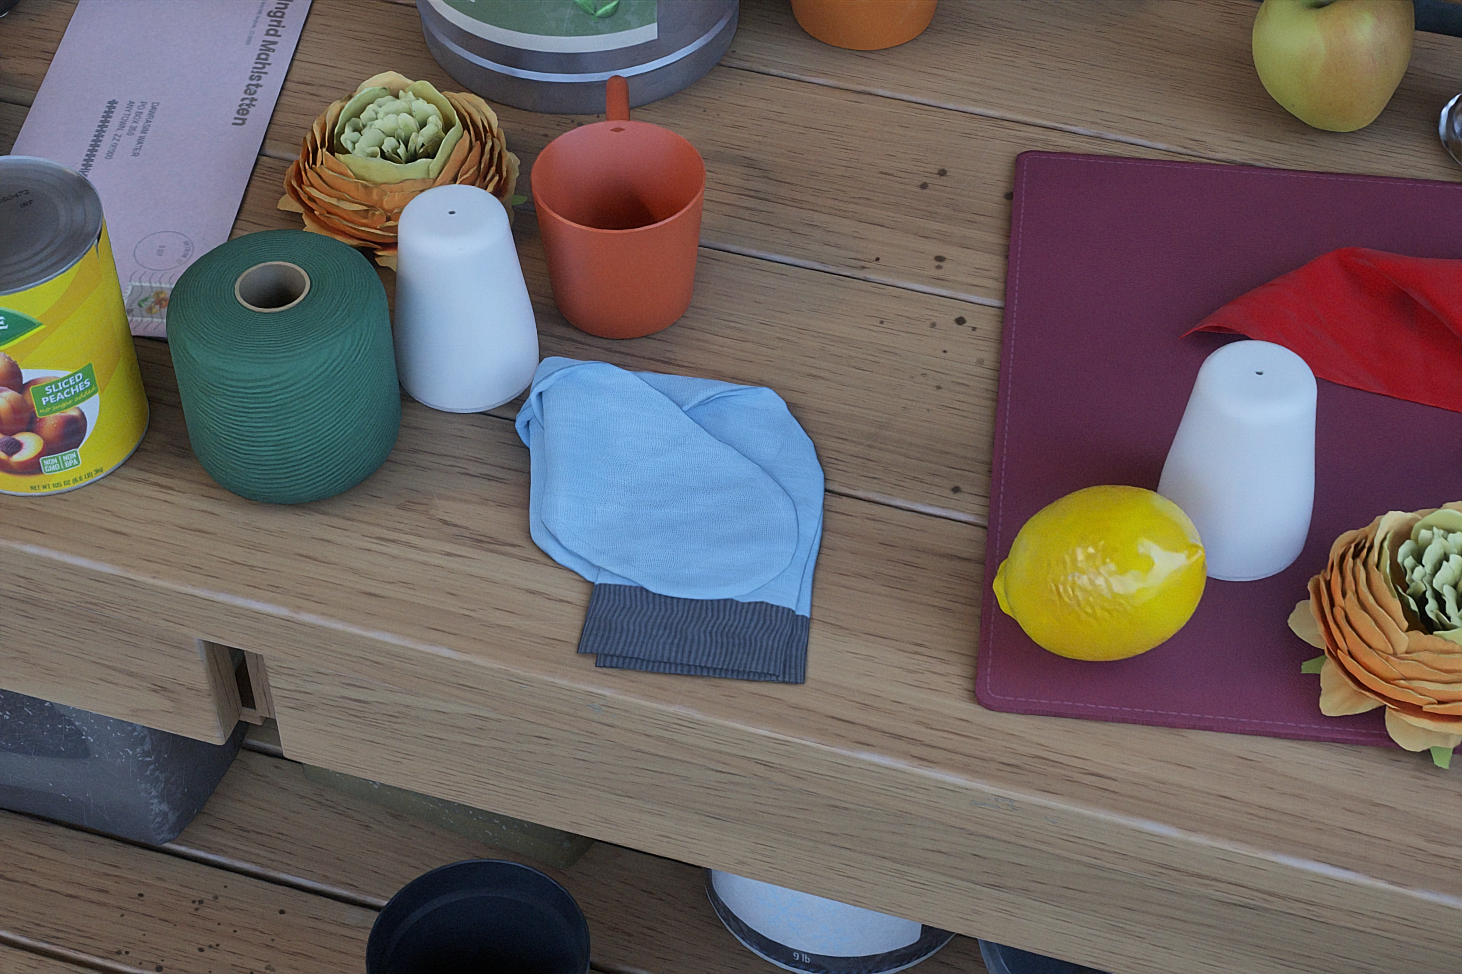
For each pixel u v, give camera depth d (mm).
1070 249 1068
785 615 932
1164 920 974
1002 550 954
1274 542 931
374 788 1592
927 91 1146
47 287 915
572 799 1039
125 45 1167
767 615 931
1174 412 1003
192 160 1112
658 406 984
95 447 975
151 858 1576
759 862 1029
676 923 1542
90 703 1091
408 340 995
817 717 906
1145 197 1091
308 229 1074
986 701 906
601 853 1577
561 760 1022
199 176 1104
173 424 1006
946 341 1036
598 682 917
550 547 956
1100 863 895
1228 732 899
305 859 1575
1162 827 873
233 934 1538
